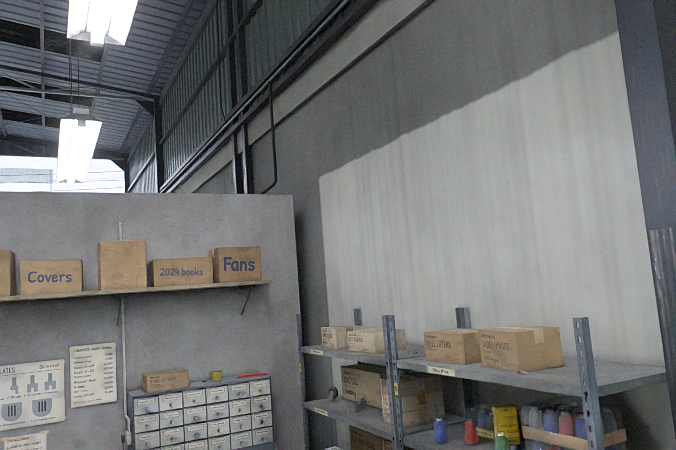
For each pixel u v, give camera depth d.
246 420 4.211
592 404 1.836
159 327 4.297
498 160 2.916
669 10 2.049
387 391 3.147
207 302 4.490
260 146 6.129
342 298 4.470
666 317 1.981
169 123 10.504
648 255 2.195
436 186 3.380
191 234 4.507
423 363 2.702
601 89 2.372
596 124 2.396
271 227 4.830
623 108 2.283
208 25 7.933
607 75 2.346
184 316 4.393
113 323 4.153
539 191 2.676
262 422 4.240
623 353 2.295
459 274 3.201
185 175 8.921
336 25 4.271
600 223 2.384
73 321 4.034
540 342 2.292
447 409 3.311
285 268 4.836
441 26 3.320
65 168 3.080
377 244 3.989
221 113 7.414
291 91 5.254
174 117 10.142
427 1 3.408
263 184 6.058
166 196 4.458
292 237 4.906
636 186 2.237
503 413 2.501
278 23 5.609
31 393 3.843
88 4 1.437
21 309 3.896
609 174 2.343
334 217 4.578
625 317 2.286
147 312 4.272
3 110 12.698
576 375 2.092
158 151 11.047
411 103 3.600
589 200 2.431
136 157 14.265
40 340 3.923
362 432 3.742
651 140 2.022
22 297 3.605
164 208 4.438
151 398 3.929
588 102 2.430
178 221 4.474
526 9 2.735
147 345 4.239
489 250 2.982
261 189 6.116
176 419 3.987
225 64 7.260
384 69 3.881
